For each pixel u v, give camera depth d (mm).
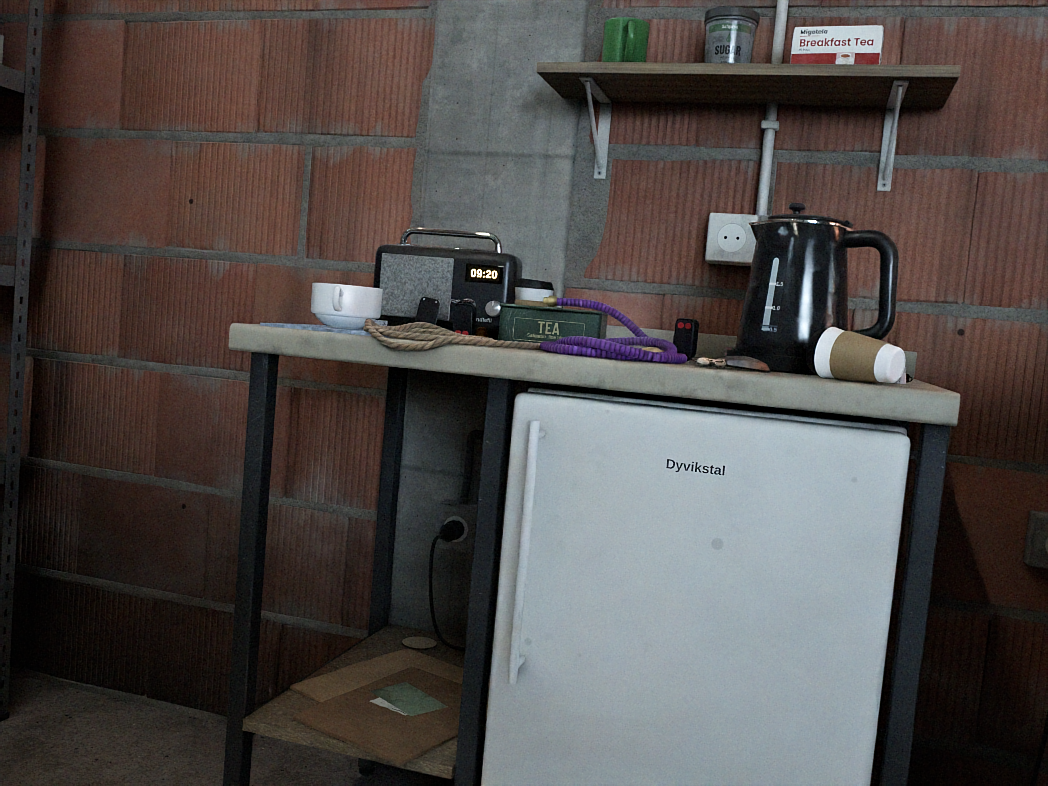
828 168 1694
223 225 2050
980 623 1654
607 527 1238
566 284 1836
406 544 1935
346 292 1400
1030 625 1630
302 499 2023
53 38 2156
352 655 1735
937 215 1647
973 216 1639
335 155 1968
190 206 2072
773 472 1175
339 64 1955
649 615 1227
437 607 1922
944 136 1636
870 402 1132
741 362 1239
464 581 1903
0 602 1984
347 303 1402
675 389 1198
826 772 1172
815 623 1169
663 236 1783
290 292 2011
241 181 2033
